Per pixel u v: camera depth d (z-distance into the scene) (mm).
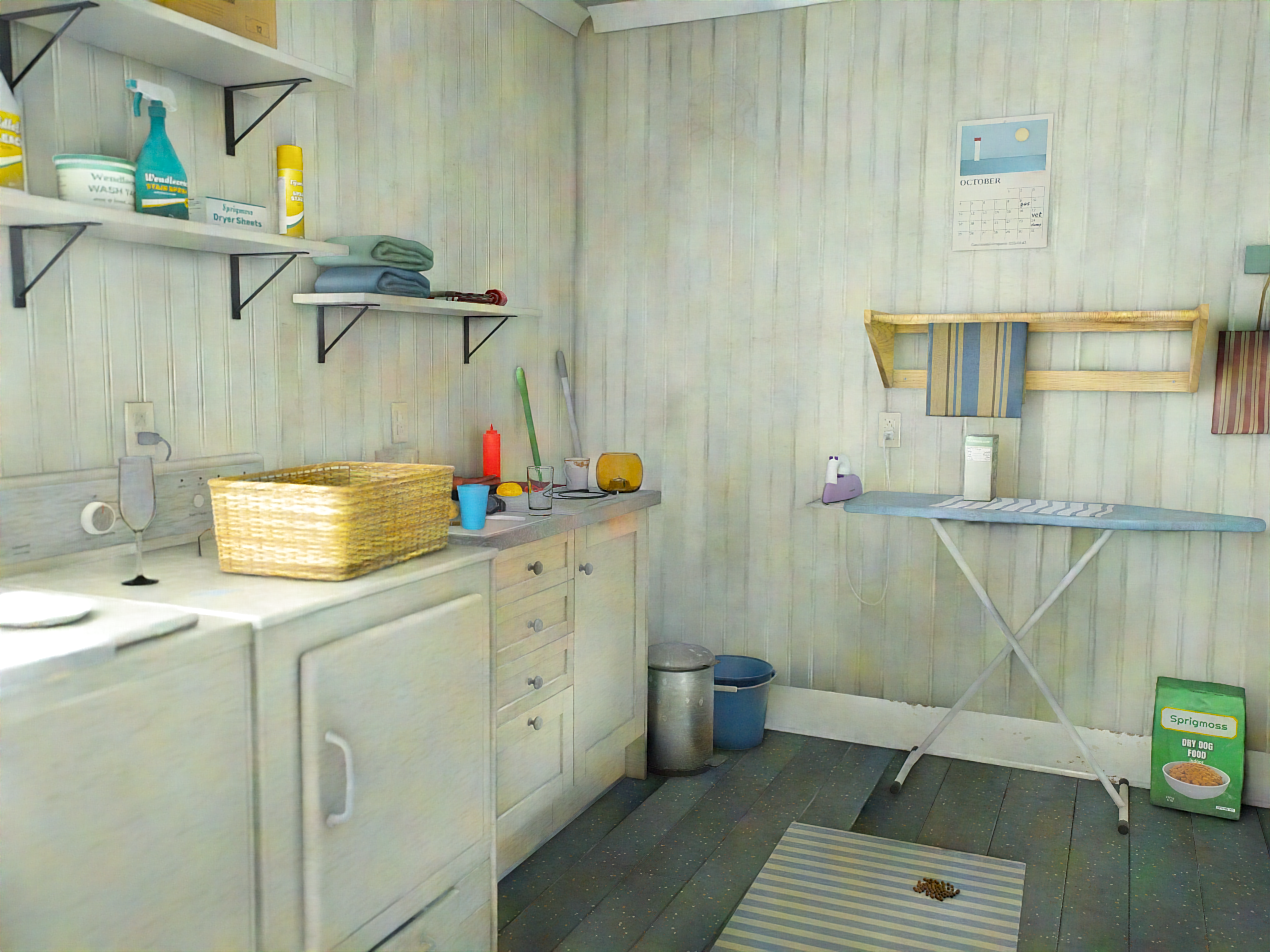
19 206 1785
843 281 3674
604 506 2969
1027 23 3375
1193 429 3283
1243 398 3164
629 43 3917
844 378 3701
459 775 2130
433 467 2260
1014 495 3508
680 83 3851
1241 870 2873
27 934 1325
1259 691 3274
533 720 2720
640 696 3360
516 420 3743
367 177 2962
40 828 1331
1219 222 3210
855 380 3686
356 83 2905
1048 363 3432
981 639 3590
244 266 2571
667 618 4053
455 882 2200
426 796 2031
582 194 4045
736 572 3924
